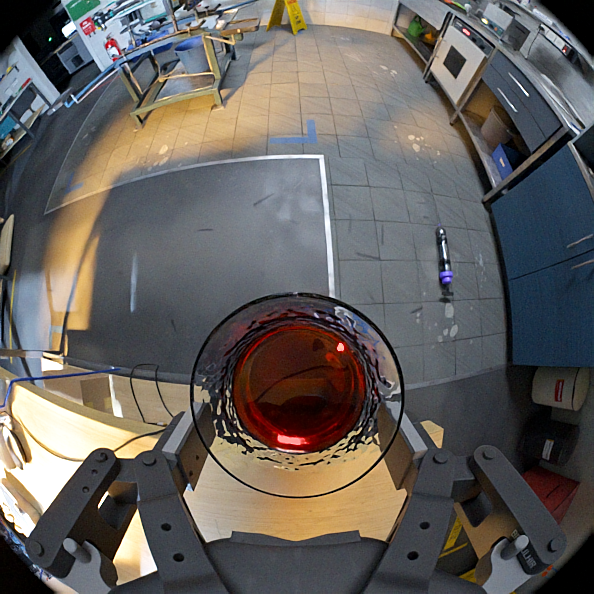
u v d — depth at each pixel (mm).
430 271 1140
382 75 1412
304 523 206
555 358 645
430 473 53
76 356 1056
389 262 1145
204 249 1152
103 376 818
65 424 216
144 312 1103
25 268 1147
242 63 1428
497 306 1113
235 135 1269
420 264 1145
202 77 1189
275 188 1204
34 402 217
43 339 1063
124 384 853
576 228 495
